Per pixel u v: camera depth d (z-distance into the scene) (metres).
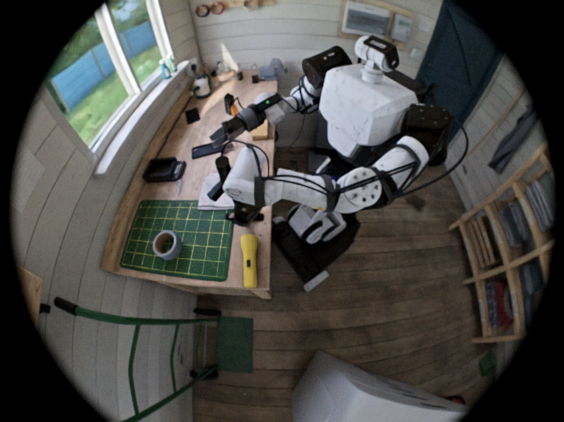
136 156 0.721
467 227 1.406
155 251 0.564
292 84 1.476
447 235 1.594
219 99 1.099
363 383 0.561
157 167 0.786
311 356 1.156
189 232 0.652
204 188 0.734
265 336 1.230
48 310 0.258
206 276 0.578
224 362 1.118
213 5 0.833
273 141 0.881
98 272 0.500
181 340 1.020
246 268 0.553
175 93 0.973
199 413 0.900
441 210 1.738
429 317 1.234
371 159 0.608
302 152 2.092
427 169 2.025
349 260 1.507
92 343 0.392
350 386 0.492
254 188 0.388
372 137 0.481
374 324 1.251
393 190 0.368
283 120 1.818
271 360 1.143
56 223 0.341
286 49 1.204
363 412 0.381
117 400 0.383
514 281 0.796
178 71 0.856
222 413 0.919
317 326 1.264
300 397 0.798
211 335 1.218
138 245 0.621
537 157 0.591
